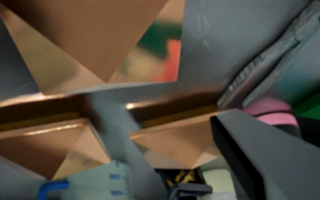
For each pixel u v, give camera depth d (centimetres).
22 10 20.9
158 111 40.9
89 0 21.1
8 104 34.9
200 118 39.6
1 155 36.8
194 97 39.3
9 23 22.1
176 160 42.3
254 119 9.0
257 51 33.5
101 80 24.0
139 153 51.3
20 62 29.6
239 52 33.1
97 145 40.3
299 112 44.6
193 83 36.7
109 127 42.6
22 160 37.3
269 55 32.7
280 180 6.4
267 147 7.5
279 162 6.9
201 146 41.3
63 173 39.8
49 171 38.5
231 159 8.4
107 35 22.4
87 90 28.7
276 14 29.2
